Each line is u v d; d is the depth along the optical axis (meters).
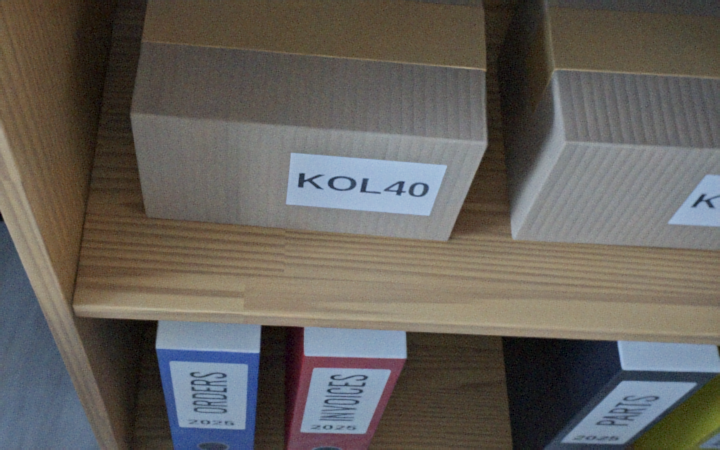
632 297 0.646
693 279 0.655
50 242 0.548
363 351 0.718
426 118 0.559
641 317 0.639
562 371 0.860
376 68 0.574
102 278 0.630
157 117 0.550
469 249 0.656
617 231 0.646
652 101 0.574
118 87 0.702
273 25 0.584
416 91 0.568
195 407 0.826
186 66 0.566
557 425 0.869
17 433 1.079
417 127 0.556
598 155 0.567
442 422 1.021
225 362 0.731
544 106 0.600
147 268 0.635
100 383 0.757
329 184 0.599
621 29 0.599
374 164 0.576
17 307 1.150
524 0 0.659
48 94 0.524
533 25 0.634
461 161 0.570
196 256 0.641
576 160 0.572
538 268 0.652
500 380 1.047
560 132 0.565
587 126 0.563
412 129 0.555
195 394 0.797
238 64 0.569
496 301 0.639
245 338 0.717
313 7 0.593
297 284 0.636
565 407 0.849
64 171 0.577
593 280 0.650
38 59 0.497
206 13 0.585
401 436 1.011
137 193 0.661
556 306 0.640
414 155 0.568
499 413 1.029
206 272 0.636
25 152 0.479
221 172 0.596
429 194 0.603
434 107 0.563
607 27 0.599
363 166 0.579
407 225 0.640
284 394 1.025
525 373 0.973
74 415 1.092
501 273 0.649
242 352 0.713
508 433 1.019
